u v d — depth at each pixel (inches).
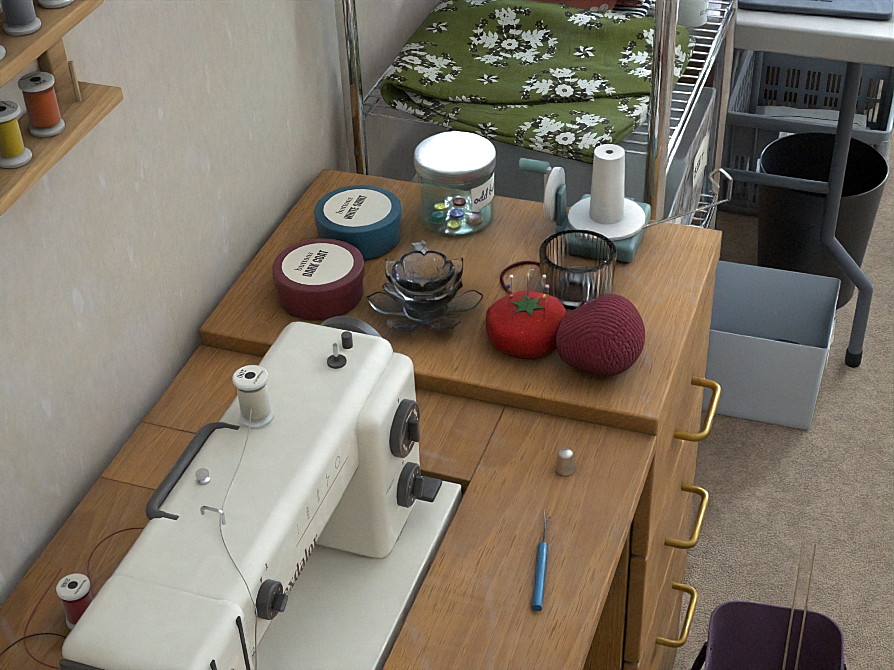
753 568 86.34
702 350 62.44
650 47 70.52
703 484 92.16
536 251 60.33
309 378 44.35
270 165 62.23
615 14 72.16
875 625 82.58
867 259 111.12
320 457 41.76
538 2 72.83
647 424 51.99
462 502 49.73
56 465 49.67
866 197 98.93
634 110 66.66
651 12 81.53
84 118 43.43
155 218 53.24
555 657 44.25
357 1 68.41
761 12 80.84
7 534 47.49
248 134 59.56
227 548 38.71
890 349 102.33
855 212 99.45
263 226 62.68
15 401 46.51
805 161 106.52
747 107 126.10
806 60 123.56
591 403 52.50
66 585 45.06
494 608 45.89
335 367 44.62
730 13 77.23
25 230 45.30
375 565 47.56
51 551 48.57
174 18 51.92
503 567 47.27
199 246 57.11
